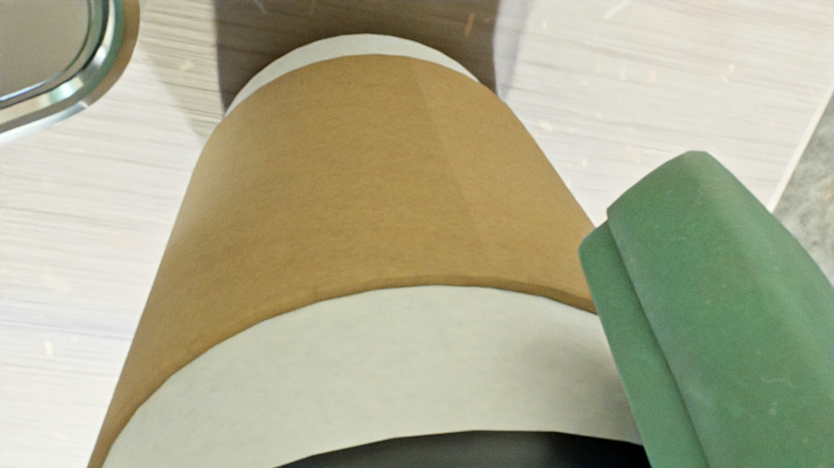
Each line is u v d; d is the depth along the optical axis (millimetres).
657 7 157
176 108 156
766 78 165
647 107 166
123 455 86
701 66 163
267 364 82
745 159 173
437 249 90
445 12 153
